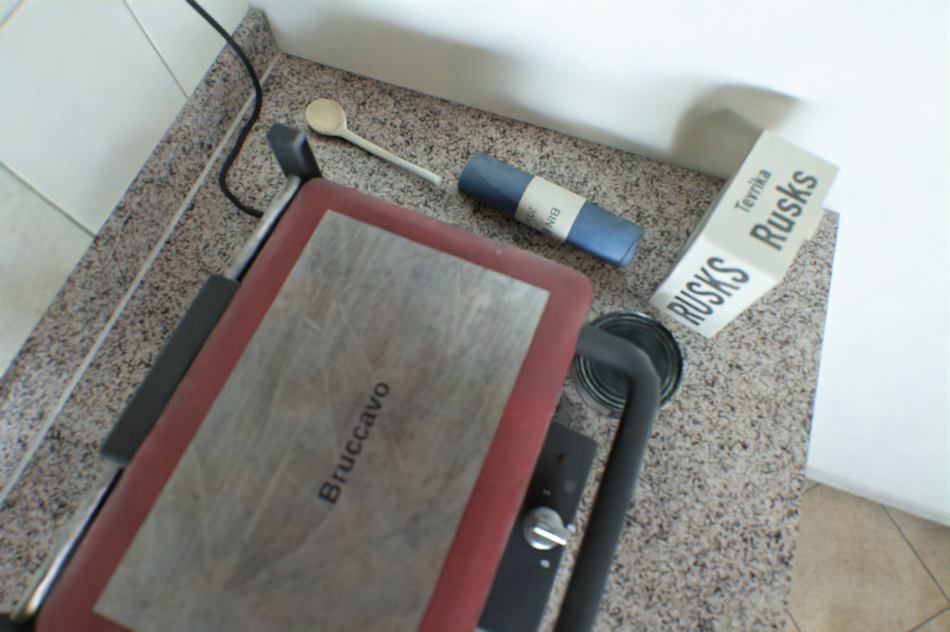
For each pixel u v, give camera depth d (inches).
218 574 12.09
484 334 14.12
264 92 22.62
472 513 12.64
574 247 19.61
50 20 14.39
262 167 21.33
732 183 15.71
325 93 22.63
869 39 14.96
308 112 21.57
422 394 13.55
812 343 19.04
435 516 12.56
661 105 19.29
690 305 18.07
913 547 49.83
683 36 16.70
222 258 19.94
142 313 19.16
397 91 22.71
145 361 18.55
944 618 47.84
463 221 20.59
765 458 17.65
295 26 21.85
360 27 20.75
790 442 17.84
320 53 22.76
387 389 13.57
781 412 18.18
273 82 22.80
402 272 14.71
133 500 12.65
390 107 22.42
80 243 17.45
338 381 13.64
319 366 13.77
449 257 14.88
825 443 43.30
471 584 12.19
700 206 20.93
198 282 19.59
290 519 12.50
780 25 15.43
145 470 12.89
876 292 24.51
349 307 14.34
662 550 16.66
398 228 15.23
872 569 49.15
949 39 14.29
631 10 16.51
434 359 13.87
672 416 18.09
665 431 17.92
